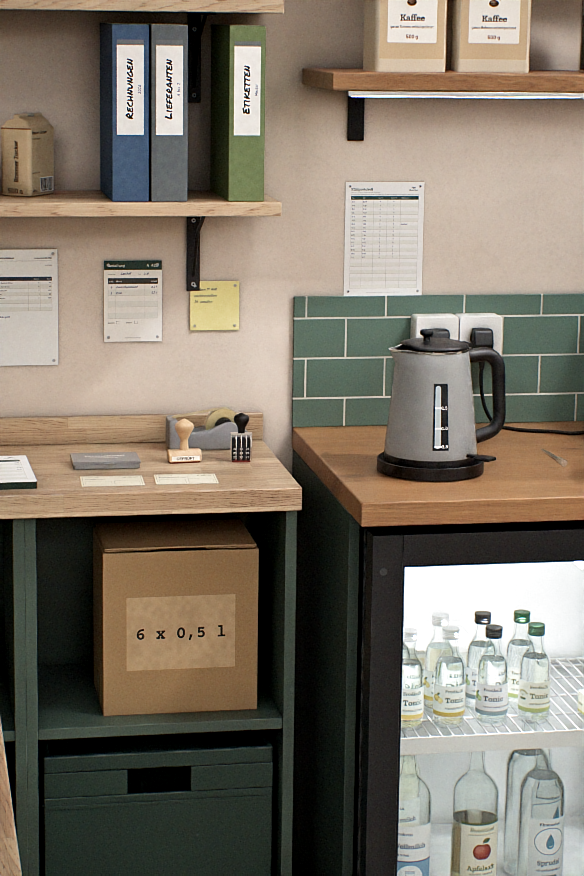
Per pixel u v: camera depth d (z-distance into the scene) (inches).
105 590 141.23
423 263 153.50
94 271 149.26
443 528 133.99
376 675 133.69
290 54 148.74
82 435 150.64
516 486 135.73
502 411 140.58
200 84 147.78
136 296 149.95
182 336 151.34
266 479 140.29
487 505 132.15
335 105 150.03
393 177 151.83
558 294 155.47
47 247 148.32
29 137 141.24
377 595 132.64
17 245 147.92
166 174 139.67
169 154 139.45
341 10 148.77
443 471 136.44
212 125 147.26
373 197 151.76
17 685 139.06
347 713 137.01
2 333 148.74
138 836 144.08
